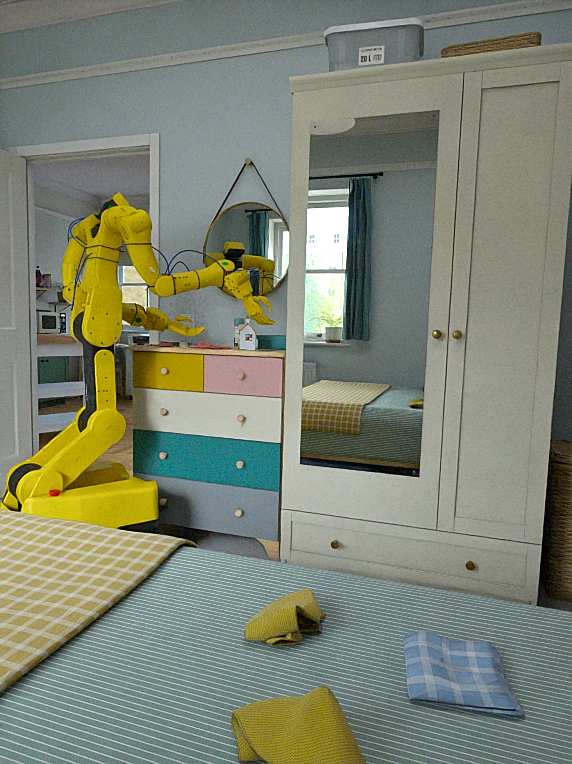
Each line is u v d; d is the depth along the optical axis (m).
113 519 2.138
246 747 0.577
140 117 2.919
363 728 0.634
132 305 2.542
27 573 0.976
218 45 2.743
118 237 2.216
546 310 1.853
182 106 2.836
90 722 0.631
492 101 1.855
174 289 2.213
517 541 1.959
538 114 1.814
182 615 0.868
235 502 2.457
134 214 2.073
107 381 2.267
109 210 2.144
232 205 2.798
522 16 2.303
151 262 2.132
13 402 3.209
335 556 2.186
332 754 0.558
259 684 0.706
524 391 1.906
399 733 0.627
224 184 2.801
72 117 3.055
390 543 2.109
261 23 2.663
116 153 3.036
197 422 2.482
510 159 1.854
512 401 1.922
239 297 2.339
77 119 3.046
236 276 2.312
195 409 2.479
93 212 7.689
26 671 0.706
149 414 2.560
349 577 0.990
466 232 1.912
